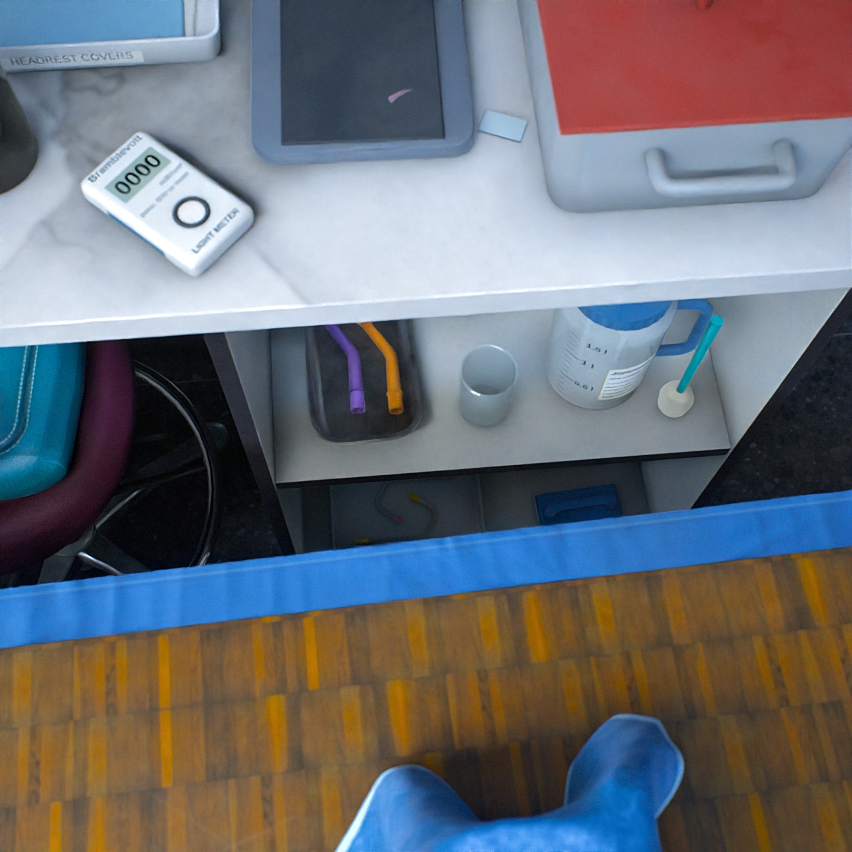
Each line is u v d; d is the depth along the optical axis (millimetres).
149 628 726
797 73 718
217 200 777
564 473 1558
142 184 782
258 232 793
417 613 730
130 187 781
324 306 771
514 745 696
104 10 871
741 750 696
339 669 714
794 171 721
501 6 887
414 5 855
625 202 789
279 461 1150
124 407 1131
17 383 1041
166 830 672
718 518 763
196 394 1734
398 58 832
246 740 695
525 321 1224
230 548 1629
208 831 672
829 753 696
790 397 1746
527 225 799
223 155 821
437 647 721
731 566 747
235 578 741
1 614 728
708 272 784
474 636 724
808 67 720
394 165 819
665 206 799
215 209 774
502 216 802
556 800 682
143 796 680
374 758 691
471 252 788
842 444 1713
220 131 830
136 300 768
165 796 680
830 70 719
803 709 707
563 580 743
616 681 713
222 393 1735
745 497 1674
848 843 674
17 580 1366
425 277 779
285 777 686
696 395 1189
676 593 738
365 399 1178
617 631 727
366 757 691
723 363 1171
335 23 846
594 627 728
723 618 732
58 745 692
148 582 739
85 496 1085
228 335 850
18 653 716
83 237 789
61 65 842
